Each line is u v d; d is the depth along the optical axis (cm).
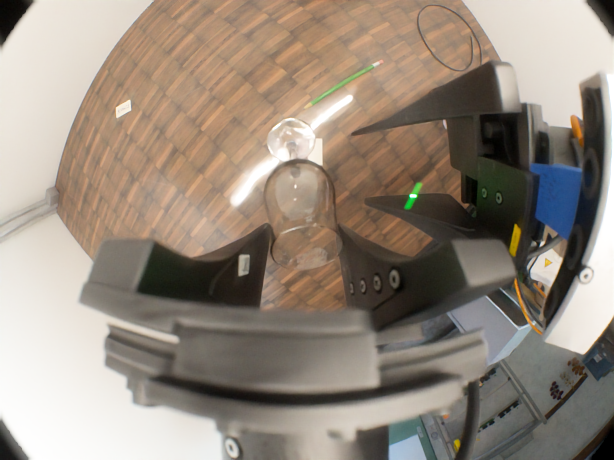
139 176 30.7
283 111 29.5
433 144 32.9
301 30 23.5
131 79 22.4
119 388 23.7
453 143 12.0
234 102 28.1
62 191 27.8
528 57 15.8
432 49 24.8
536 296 97.3
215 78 25.8
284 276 41.9
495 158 8.1
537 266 20.8
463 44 23.4
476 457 73.8
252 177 33.5
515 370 118.1
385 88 28.6
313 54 25.7
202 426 32.6
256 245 10.9
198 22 20.2
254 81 26.9
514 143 6.7
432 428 120.2
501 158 7.9
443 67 26.3
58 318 19.6
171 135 28.8
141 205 33.1
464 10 18.8
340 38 24.5
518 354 127.6
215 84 26.3
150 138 28.3
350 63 26.6
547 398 61.7
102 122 24.5
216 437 32.5
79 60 12.2
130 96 23.9
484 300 131.9
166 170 31.2
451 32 22.4
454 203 12.9
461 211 11.6
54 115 15.1
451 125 11.5
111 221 33.4
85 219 32.0
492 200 8.1
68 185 27.7
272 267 40.8
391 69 27.0
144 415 23.8
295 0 20.5
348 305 11.8
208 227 36.3
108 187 30.3
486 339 117.2
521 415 73.7
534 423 49.3
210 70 25.1
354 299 10.5
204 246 37.8
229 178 33.2
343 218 37.7
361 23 23.1
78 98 19.0
